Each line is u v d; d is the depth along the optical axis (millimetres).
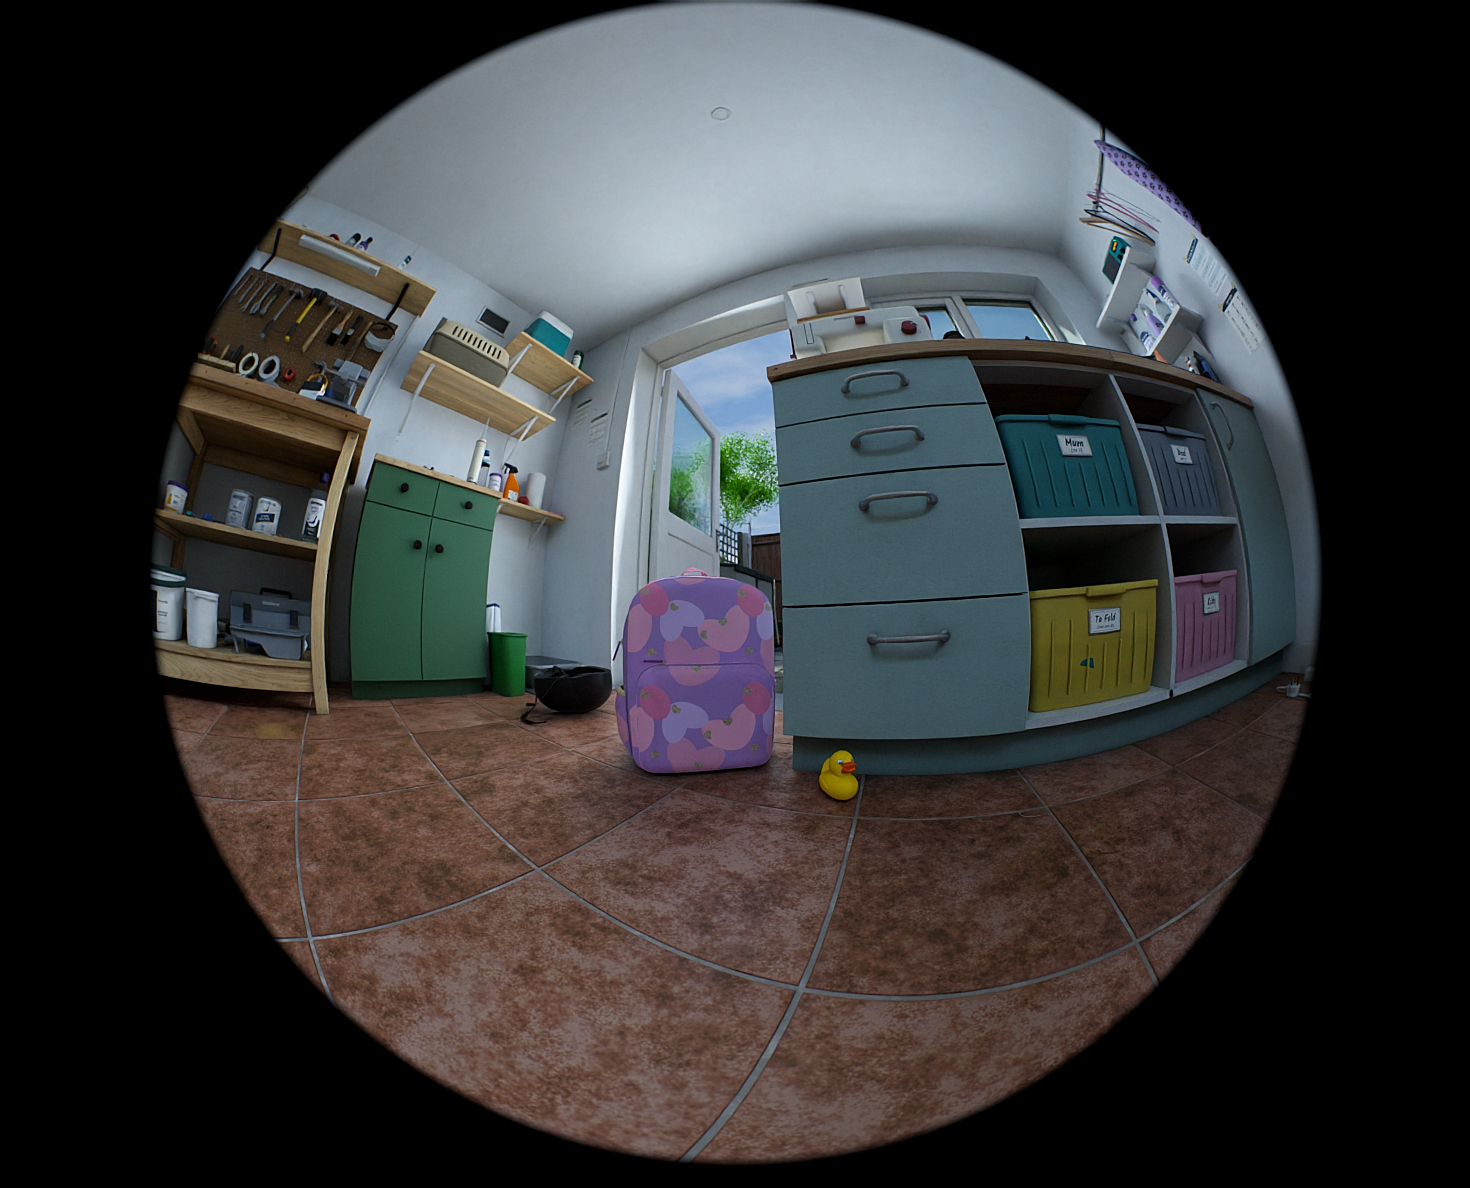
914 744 545
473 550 1085
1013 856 223
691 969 154
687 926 214
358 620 623
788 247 1253
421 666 843
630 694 632
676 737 600
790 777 599
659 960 162
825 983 131
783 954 174
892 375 570
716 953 177
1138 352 492
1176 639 258
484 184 462
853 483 588
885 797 470
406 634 797
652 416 1873
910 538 536
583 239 1070
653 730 590
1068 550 599
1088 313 644
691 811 468
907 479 546
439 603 936
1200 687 206
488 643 1228
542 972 112
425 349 789
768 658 706
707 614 687
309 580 579
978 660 462
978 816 341
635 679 634
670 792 536
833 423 616
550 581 1789
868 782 539
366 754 344
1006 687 432
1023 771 420
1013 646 437
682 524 2121
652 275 1436
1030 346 419
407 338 831
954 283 1057
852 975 134
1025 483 484
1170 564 281
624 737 638
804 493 627
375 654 671
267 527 277
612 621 1546
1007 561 456
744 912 238
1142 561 376
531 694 1210
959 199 650
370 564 677
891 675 523
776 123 457
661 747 590
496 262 1017
